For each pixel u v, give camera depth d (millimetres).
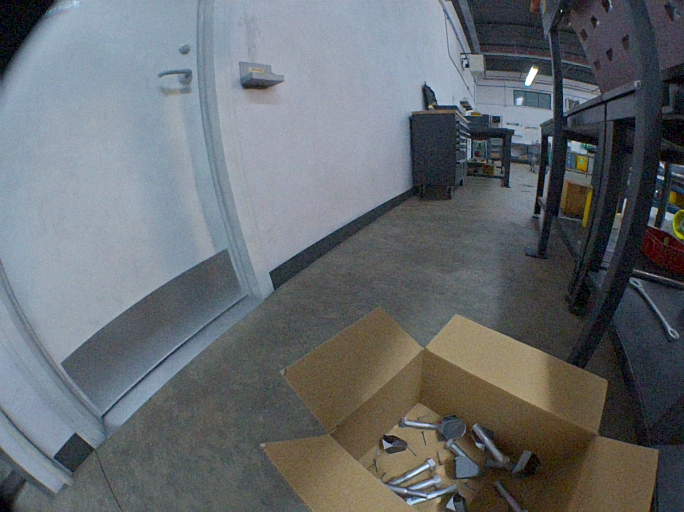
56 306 342
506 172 3262
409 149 2461
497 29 4130
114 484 297
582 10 348
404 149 2335
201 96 636
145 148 539
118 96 362
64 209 330
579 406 323
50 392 252
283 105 931
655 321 458
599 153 598
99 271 488
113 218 505
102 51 207
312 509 185
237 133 779
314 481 230
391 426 542
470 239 1557
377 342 487
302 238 1286
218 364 753
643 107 215
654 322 456
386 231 1762
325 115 1205
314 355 435
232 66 631
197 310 885
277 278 1167
